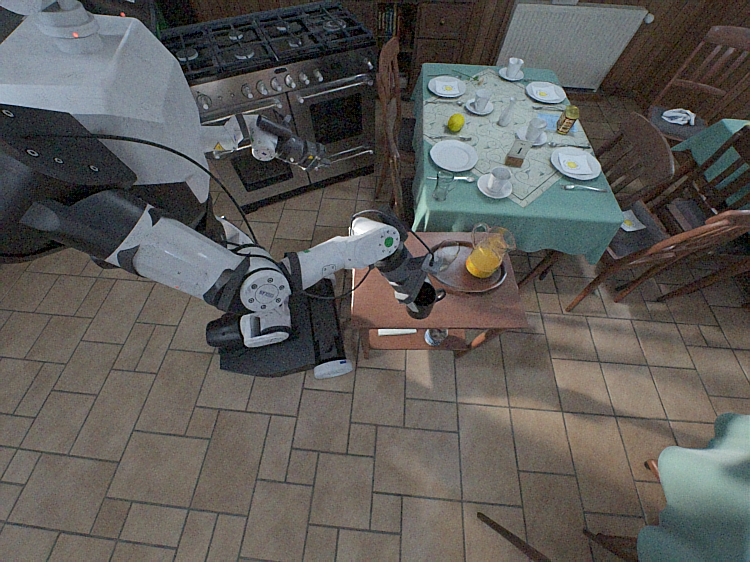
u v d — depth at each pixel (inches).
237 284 15.67
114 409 54.15
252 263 17.12
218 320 49.12
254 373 51.30
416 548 44.27
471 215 41.55
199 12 96.88
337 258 20.43
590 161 45.70
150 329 62.21
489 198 42.30
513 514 46.35
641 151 42.66
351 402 54.99
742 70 73.78
